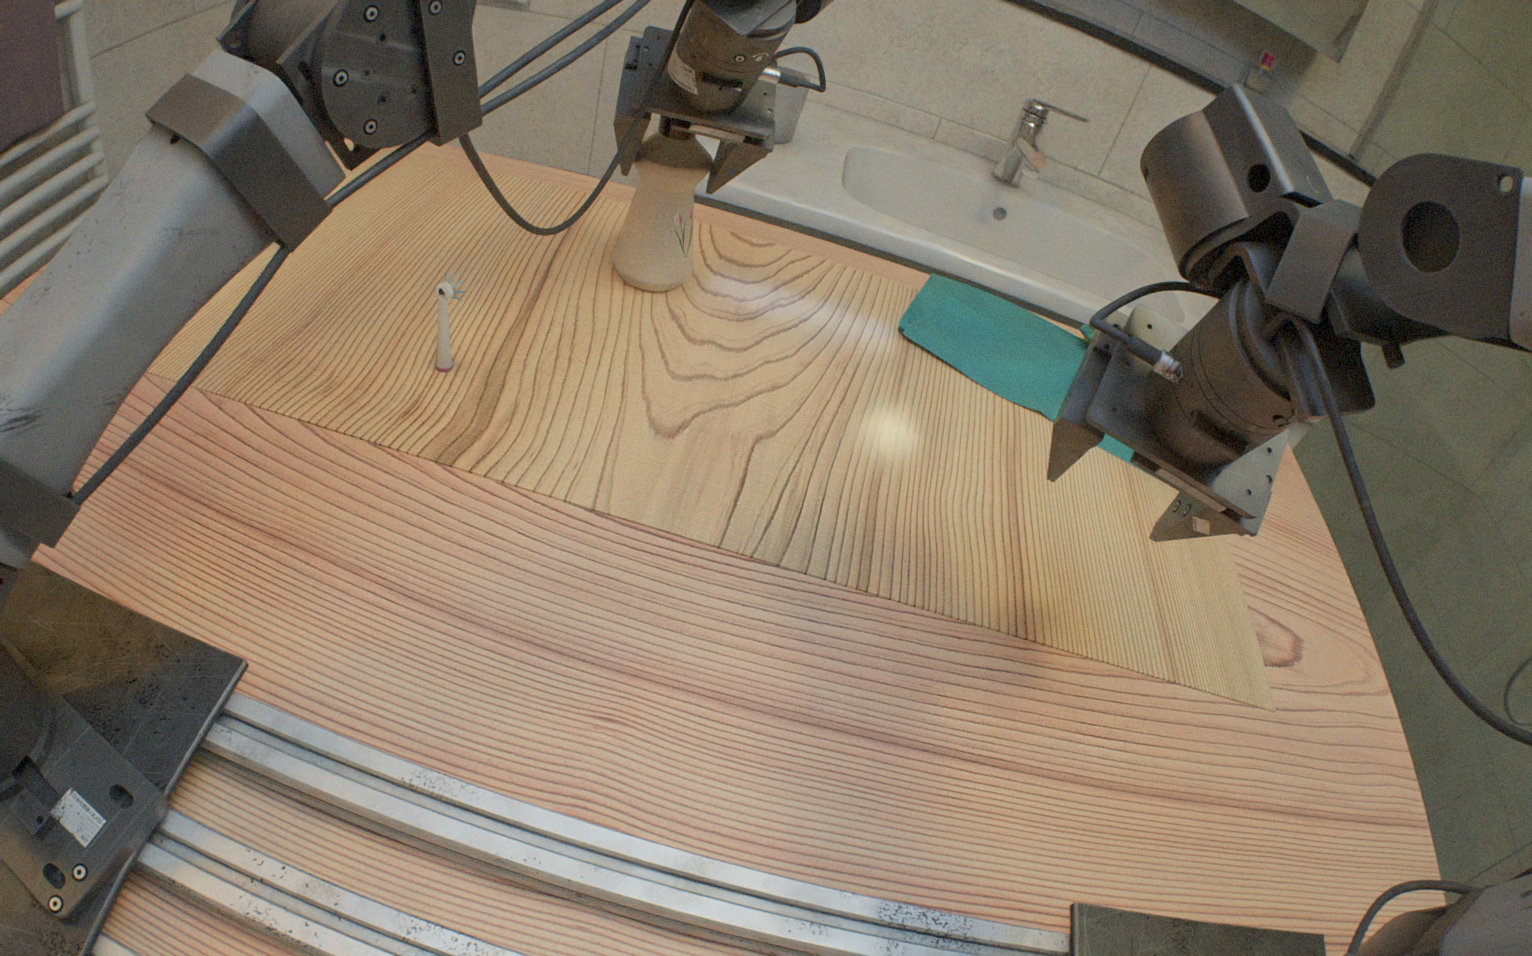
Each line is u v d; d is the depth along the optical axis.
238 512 0.431
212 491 0.437
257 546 0.419
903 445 0.599
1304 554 0.640
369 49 0.224
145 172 0.215
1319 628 0.572
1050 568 0.542
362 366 0.536
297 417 0.490
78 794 0.260
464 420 0.519
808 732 0.417
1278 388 0.250
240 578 0.402
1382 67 0.996
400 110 0.252
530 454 0.511
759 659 0.443
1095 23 1.045
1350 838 0.428
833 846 0.375
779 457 0.559
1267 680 0.512
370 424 0.499
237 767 0.323
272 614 0.393
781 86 0.964
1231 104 0.247
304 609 0.400
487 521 0.469
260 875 0.278
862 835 0.382
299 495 0.450
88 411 0.216
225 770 0.330
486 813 0.323
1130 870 0.391
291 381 0.511
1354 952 0.204
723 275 0.718
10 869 0.229
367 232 0.659
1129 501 0.620
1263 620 0.561
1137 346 0.307
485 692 0.393
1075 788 0.423
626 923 0.330
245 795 0.325
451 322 0.590
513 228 0.706
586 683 0.410
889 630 0.476
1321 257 0.219
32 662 0.299
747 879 0.326
